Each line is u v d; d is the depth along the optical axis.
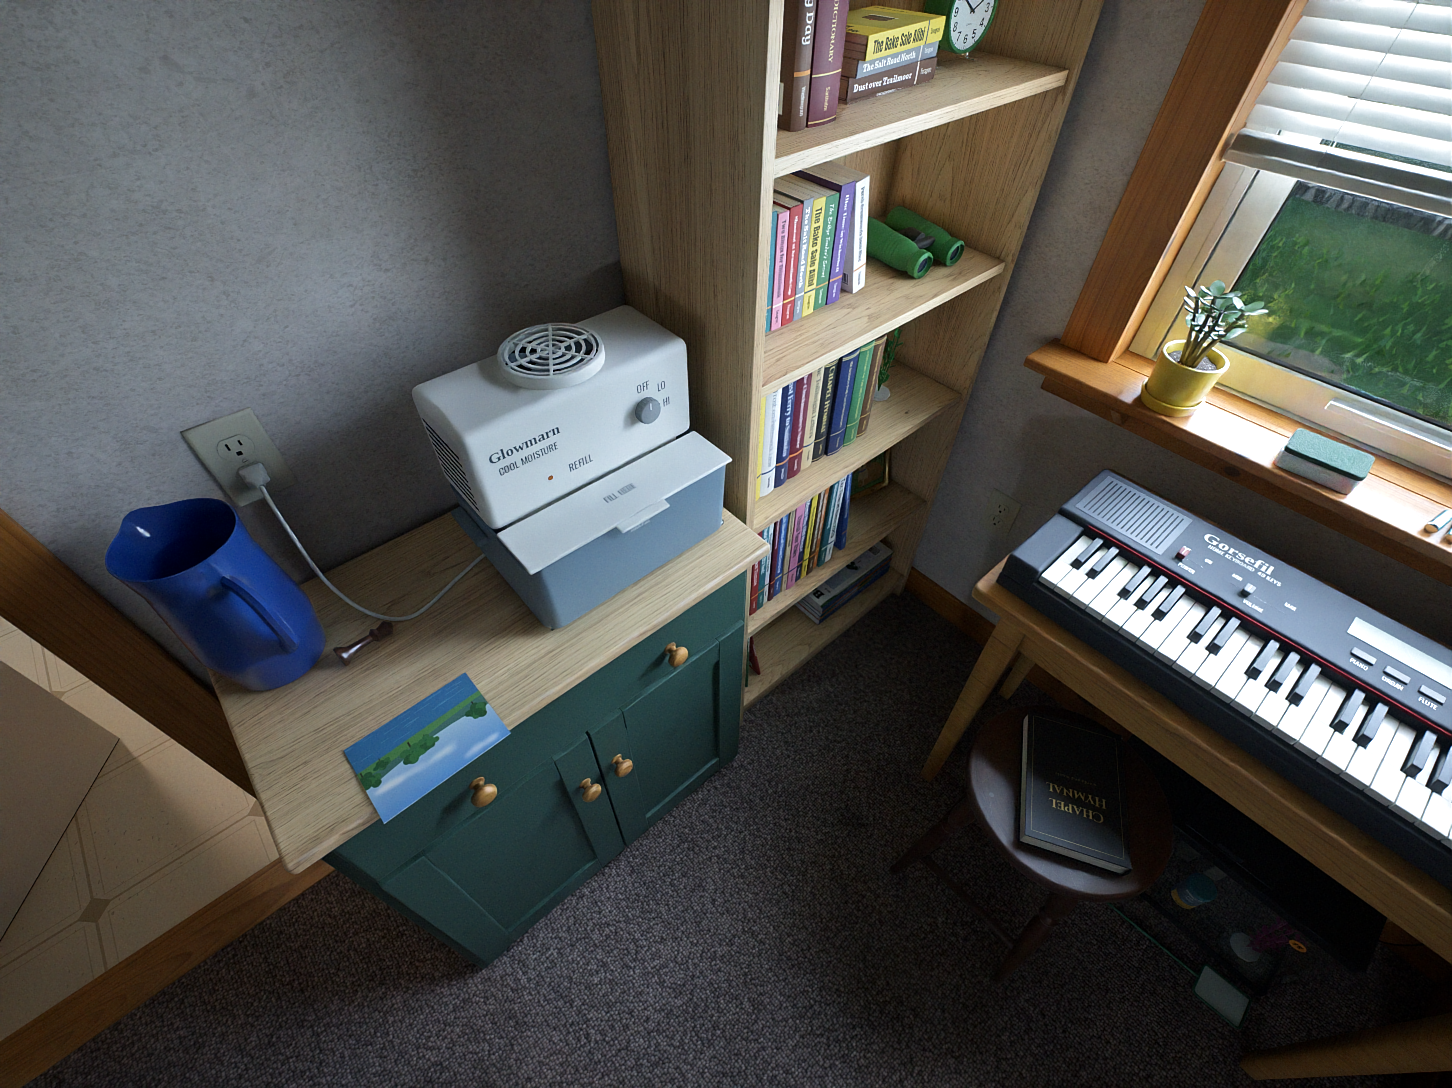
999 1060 1.116
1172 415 0.993
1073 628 0.901
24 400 0.596
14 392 0.589
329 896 1.282
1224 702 0.812
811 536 1.285
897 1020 1.153
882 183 1.186
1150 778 0.992
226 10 0.543
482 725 0.731
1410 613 0.956
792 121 0.703
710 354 0.860
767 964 1.209
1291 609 0.846
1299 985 1.191
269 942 1.229
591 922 1.254
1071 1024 1.150
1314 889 1.061
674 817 1.388
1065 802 0.934
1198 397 0.966
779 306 0.929
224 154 0.592
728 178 0.678
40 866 1.307
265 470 0.762
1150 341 1.093
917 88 0.835
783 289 0.915
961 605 1.669
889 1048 1.126
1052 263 1.098
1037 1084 1.095
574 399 0.716
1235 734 0.792
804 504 1.182
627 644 0.814
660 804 1.284
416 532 0.933
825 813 1.396
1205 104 0.840
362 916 1.259
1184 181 0.895
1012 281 1.166
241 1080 1.093
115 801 1.405
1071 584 0.898
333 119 0.630
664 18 0.638
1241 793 0.848
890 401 1.290
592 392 0.727
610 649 0.802
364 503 0.884
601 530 0.749
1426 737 0.736
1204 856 1.115
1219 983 1.190
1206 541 0.927
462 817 0.817
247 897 1.277
